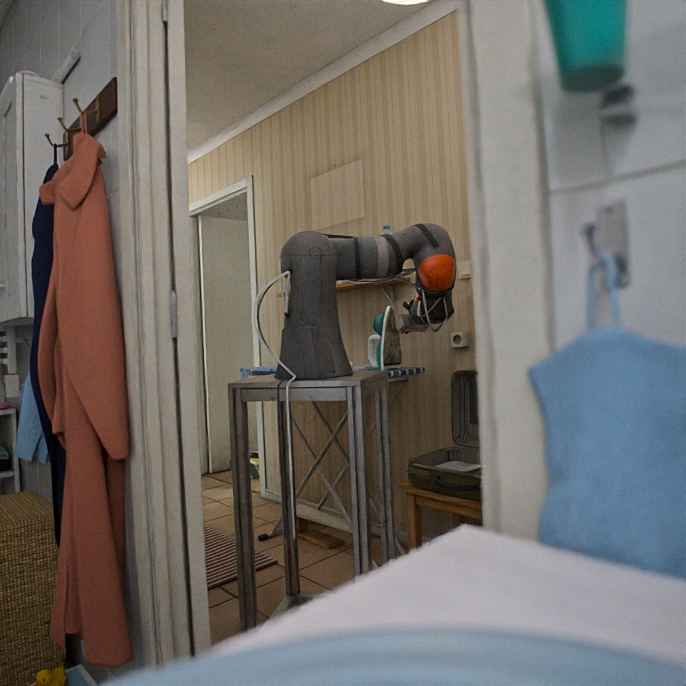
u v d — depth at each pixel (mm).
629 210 407
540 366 441
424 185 2366
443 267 1623
